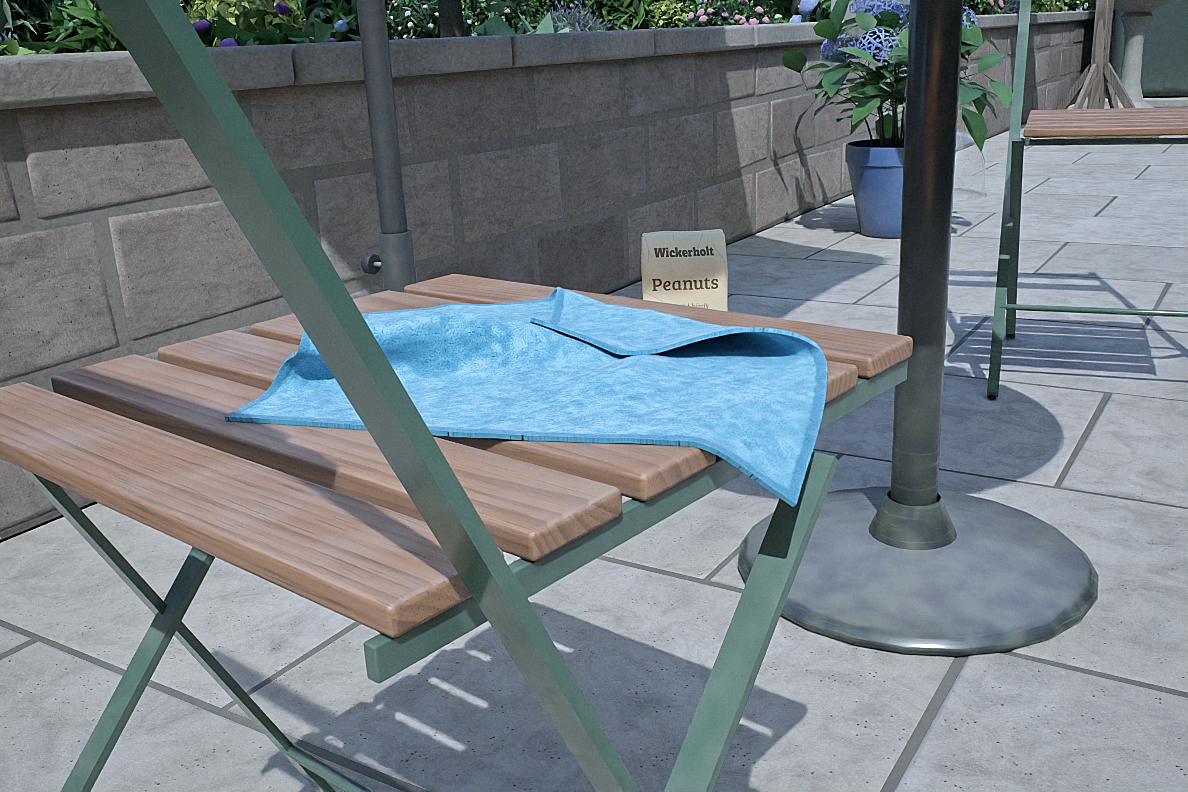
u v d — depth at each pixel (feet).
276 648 3.933
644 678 3.637
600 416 1.564
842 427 5.811
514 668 3.732
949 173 3.758
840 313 8.114
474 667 3.749
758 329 1.760
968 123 10.020
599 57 8.396
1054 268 9.196
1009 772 3.098
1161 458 5.197
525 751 3.291
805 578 4.042
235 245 5.826
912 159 3.762
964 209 12.265
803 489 1.624
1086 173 14.549
